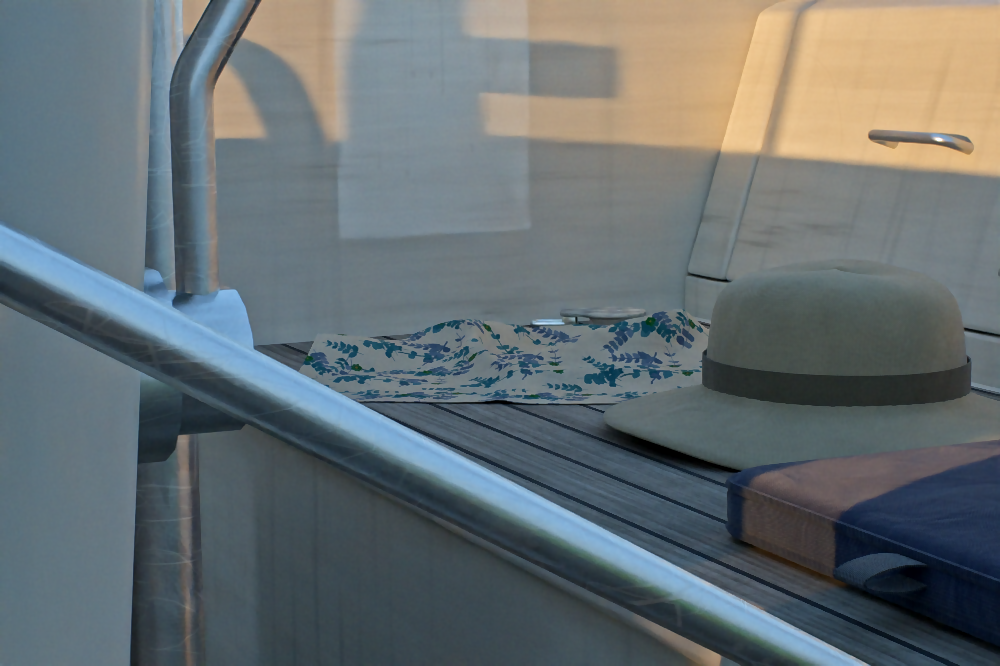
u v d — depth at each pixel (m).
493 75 2.073
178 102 0.605
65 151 0.499
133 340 0.429
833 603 1.064
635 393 1.678
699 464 1.407
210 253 0.613
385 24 2.023
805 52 2.079
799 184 2.030
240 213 1.988
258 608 1.781
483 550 1.330
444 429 1.545
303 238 2.016
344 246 2.033
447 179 2.067
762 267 2.053
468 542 1.351
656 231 2.166
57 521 0.514
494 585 1.317
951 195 1.814
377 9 2.018
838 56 2.024
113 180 0.515
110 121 0.511
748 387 1.439
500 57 2.074
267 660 1.768
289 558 1.694
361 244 2.040
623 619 1.132
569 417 1.585
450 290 2.083
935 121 1.860
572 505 1.292
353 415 0.448
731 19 2.171
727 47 2.173
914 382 1.411
